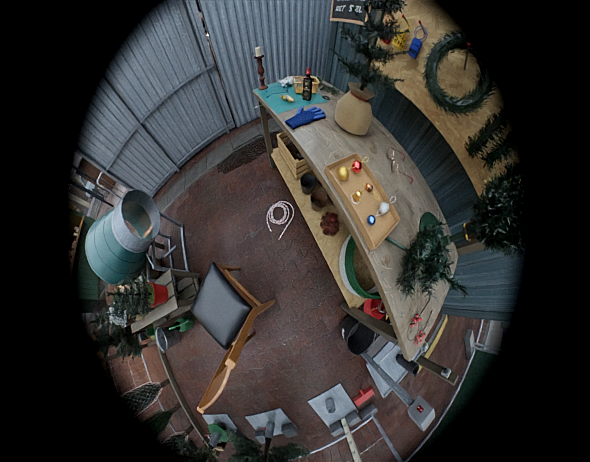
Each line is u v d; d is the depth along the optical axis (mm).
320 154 435
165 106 718
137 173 885
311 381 771
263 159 1505
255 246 1185
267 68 1177
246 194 1353
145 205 581
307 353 880
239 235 1214
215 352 816
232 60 850
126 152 574
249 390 701
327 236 993
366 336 771
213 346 837
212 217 1270
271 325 966
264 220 1263
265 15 524
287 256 1162
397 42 169
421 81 217
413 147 544
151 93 470
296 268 1131
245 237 1209
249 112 1654
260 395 690
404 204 383
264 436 381
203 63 667
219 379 260
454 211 389
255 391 704
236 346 298
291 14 590
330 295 1056
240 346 311
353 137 479
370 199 379
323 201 1025
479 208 111
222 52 698
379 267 317
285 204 1316
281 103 564
